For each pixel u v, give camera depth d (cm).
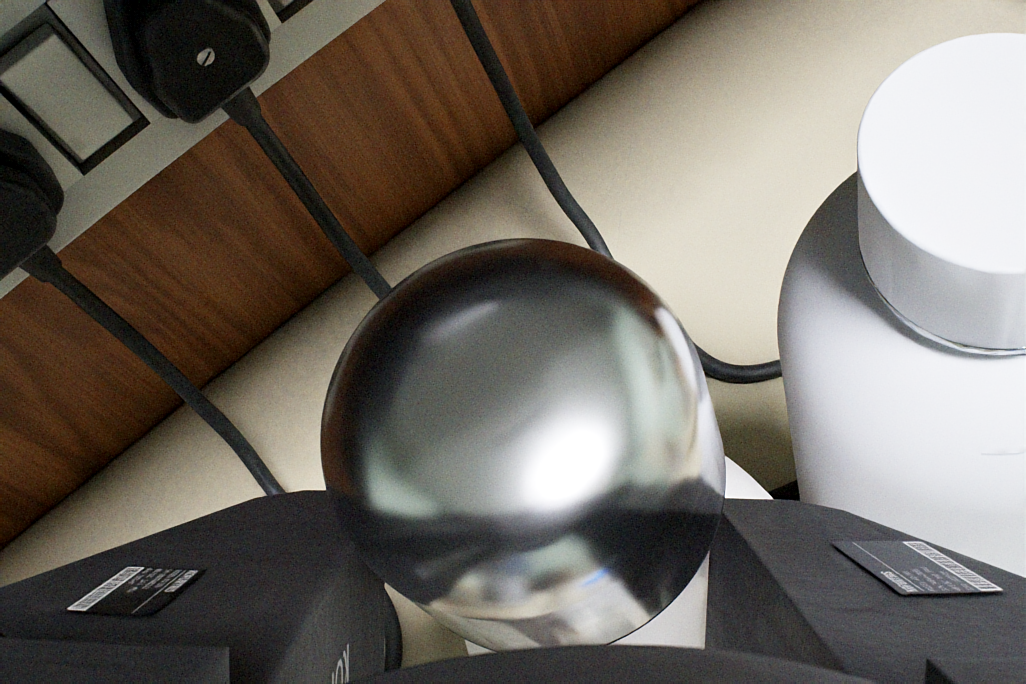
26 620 8.2
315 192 34.2
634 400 10.0
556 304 10.5
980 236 13.7
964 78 14.9
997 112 14.5
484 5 39.7
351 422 10.6
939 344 16.0
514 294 10.6
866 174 14.6
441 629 36.4
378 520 10.2
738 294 39.2
